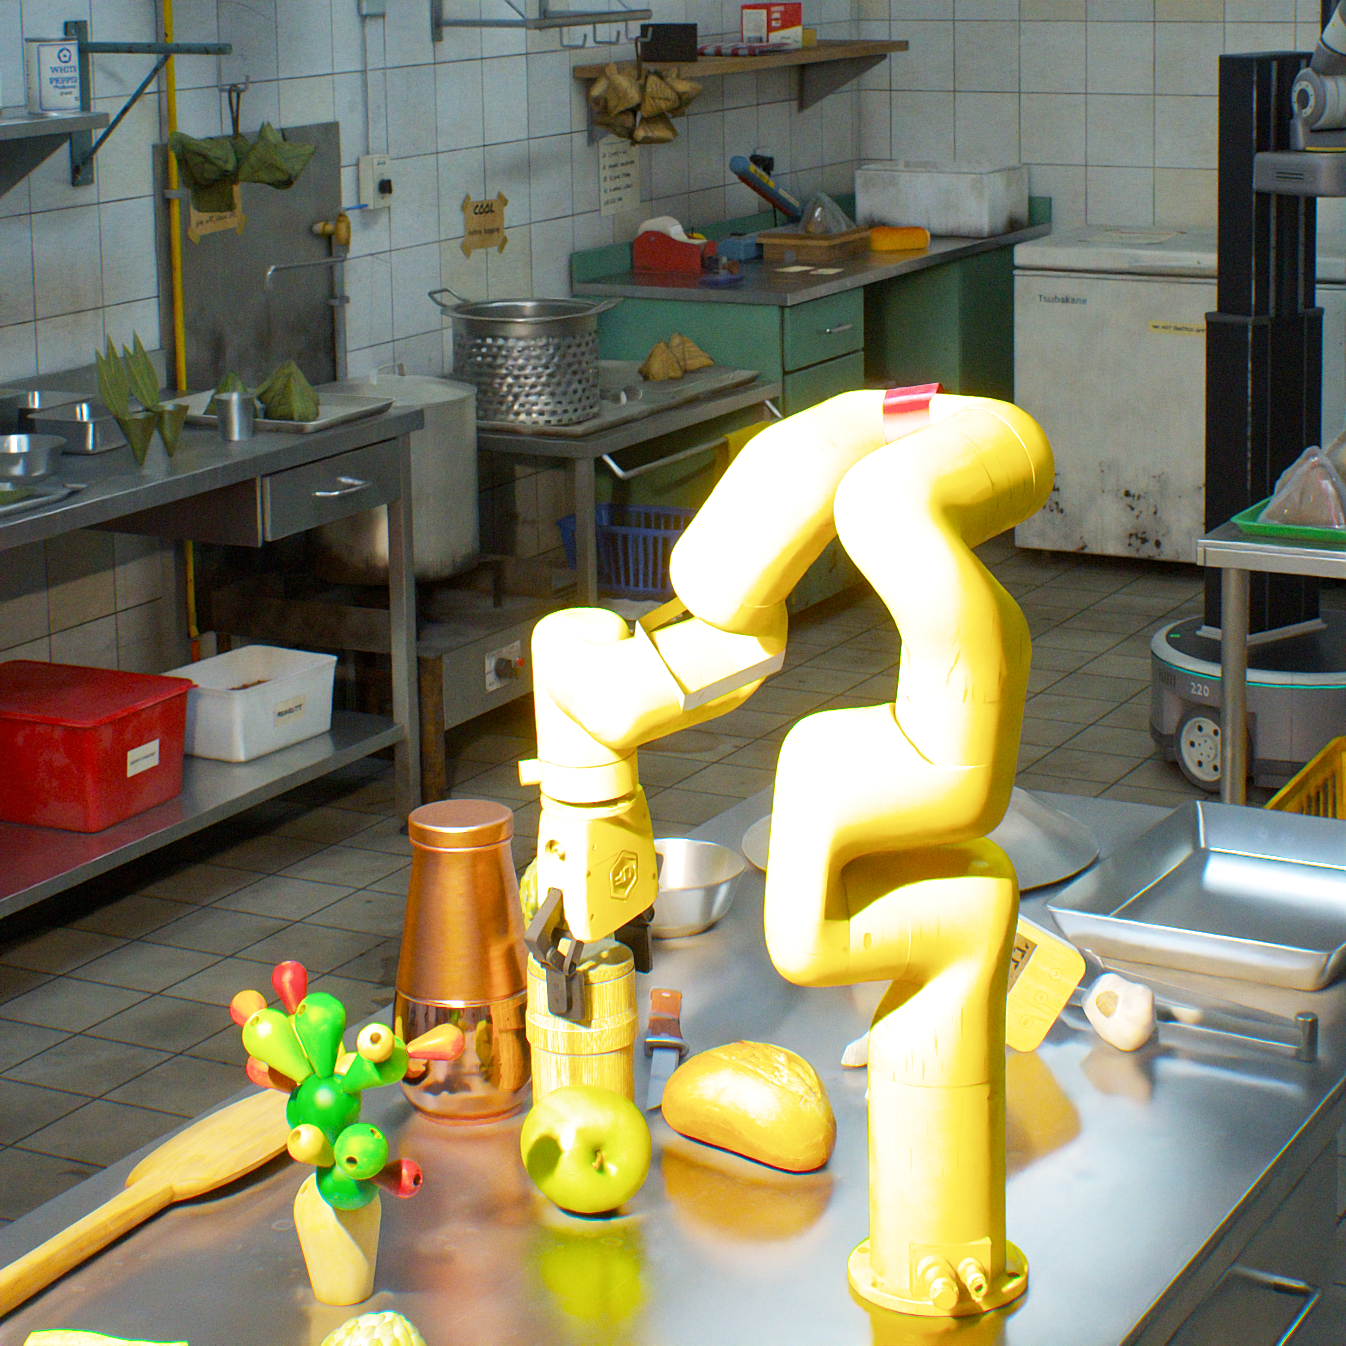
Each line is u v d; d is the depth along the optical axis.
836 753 2.025
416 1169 2.050
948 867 2.097
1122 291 8.023
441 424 6.199
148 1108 4.640
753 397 7.174
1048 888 3.006
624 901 2.379
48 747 5.263
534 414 6.674
